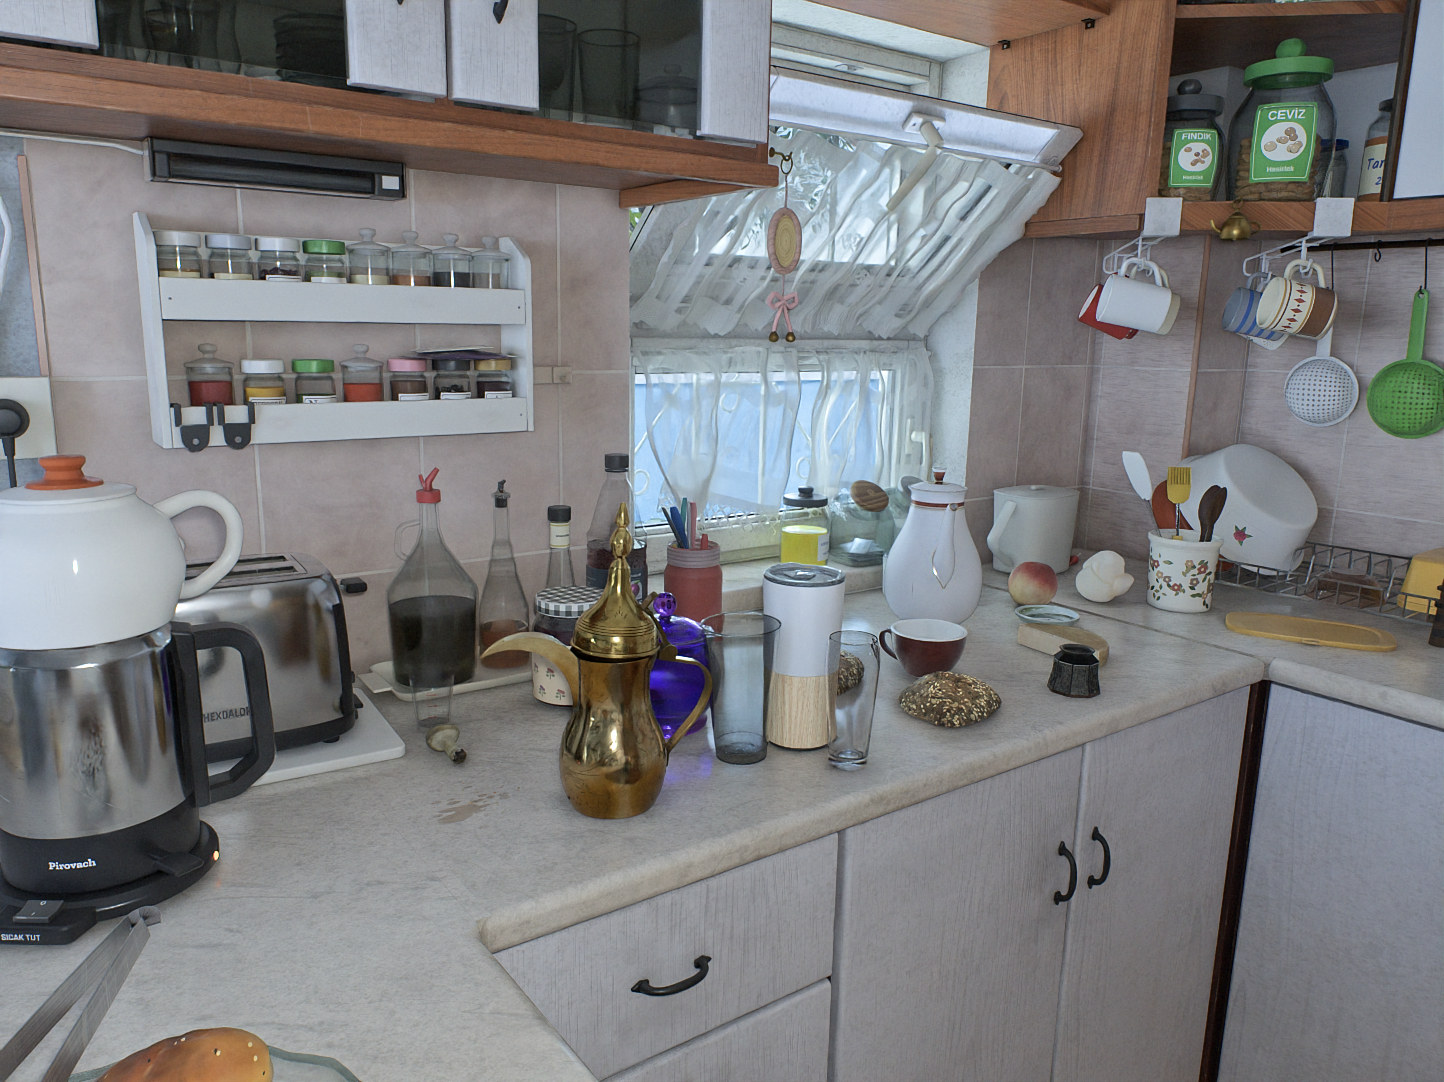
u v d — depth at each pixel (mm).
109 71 822
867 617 1647
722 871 931
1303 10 1542
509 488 1424
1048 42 1708
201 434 1114
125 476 1151
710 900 960
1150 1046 1522
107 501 764
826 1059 1097
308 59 1050
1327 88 1892
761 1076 1043
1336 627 1615
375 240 1263
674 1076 973
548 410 1438
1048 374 2058
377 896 826
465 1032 670
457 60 959
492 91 982
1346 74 1864
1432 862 1360
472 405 1290
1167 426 2019
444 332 1333
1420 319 1764
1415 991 1393
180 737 824
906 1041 1173
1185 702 1354
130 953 521
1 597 719
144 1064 475
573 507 1488
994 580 1906
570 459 1471
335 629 1075
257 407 1146
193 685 835
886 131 1474
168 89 830
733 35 1124
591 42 1363
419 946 761
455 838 921
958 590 1482
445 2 960
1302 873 1501
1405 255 1824
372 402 1218
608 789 942
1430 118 1492
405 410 1242
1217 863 1543
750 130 1158
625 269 1469
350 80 914
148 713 788
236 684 1022
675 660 990
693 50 1268
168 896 803
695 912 952
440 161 1209
